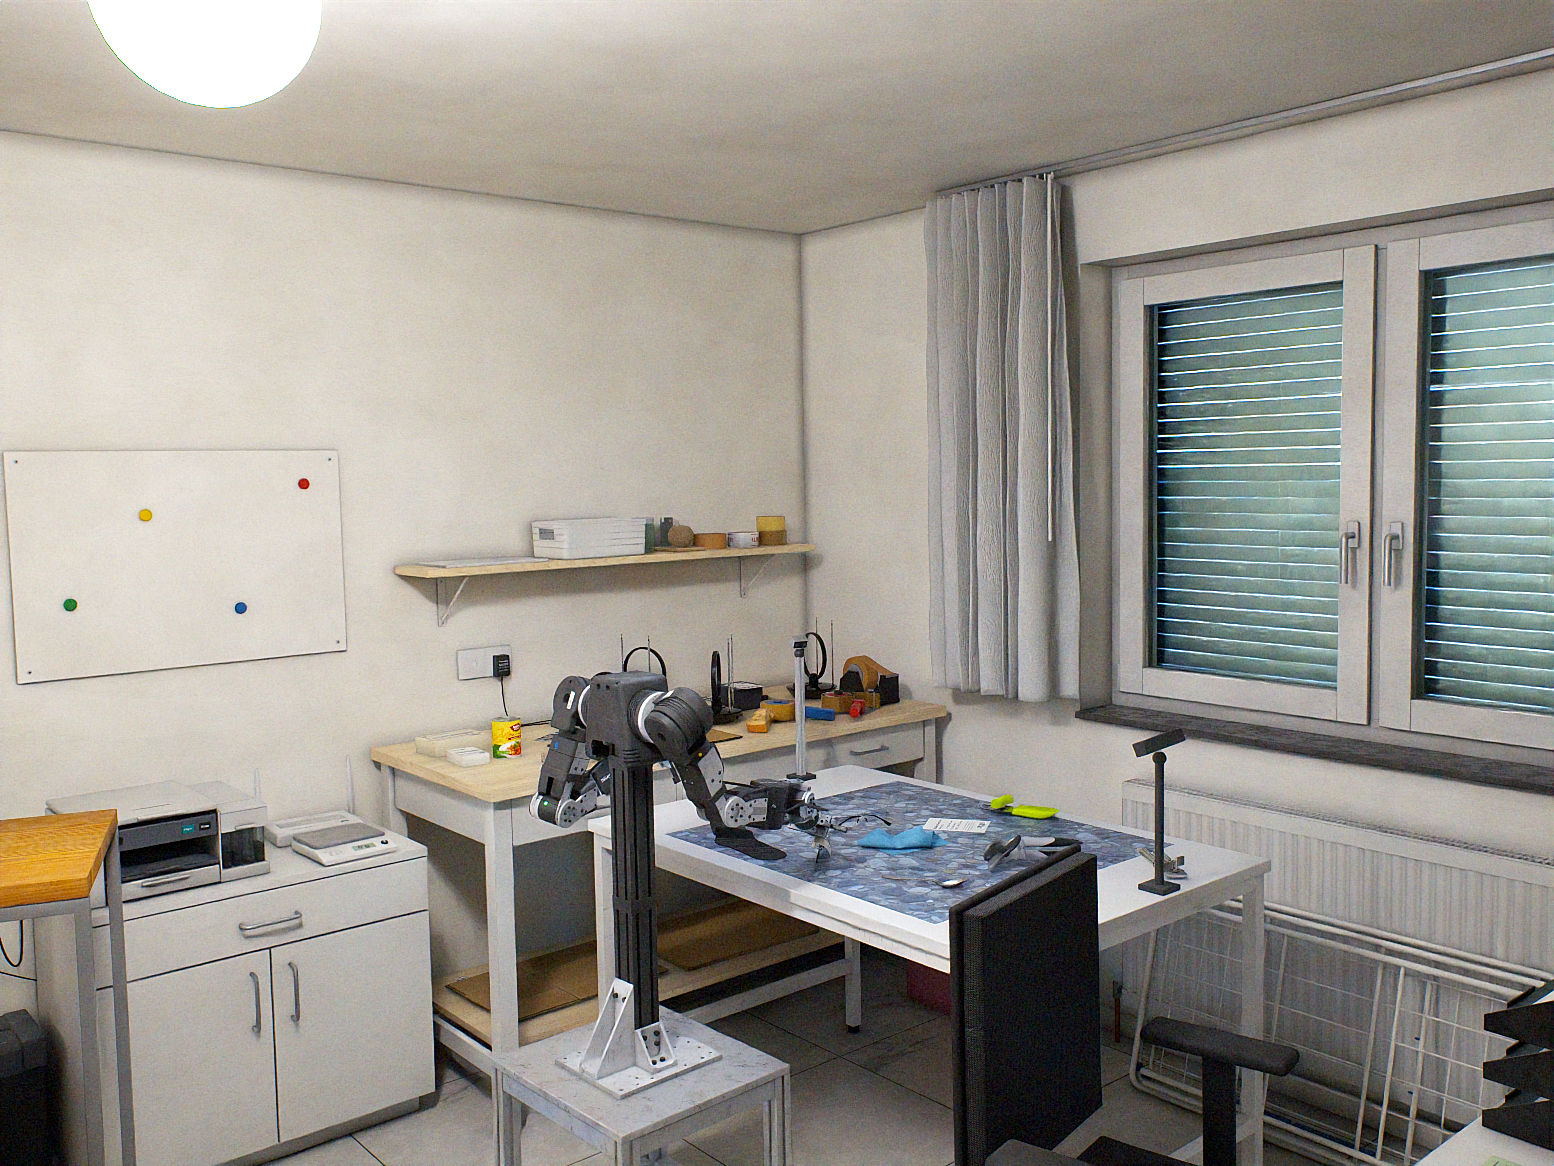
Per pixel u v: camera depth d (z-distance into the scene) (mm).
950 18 2476
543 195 3974
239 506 3528
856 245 4520
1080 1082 2283
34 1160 3050
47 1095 3068
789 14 2437
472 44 2575
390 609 3821
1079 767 3951
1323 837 3278
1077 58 2736
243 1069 3151
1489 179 2990
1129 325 3874
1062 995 2218
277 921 3147
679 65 2729
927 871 2862
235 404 3521
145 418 3383
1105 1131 3325
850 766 3885
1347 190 3233
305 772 3687
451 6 2366
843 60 2717
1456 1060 3073
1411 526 3298
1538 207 3056
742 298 4579
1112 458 3972
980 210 3819
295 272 3605
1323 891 3289
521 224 4029
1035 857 2905
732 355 4563
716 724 4017
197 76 1534
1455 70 2886
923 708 4230
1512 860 2952
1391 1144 3243
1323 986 3241
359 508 3748
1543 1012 1787
